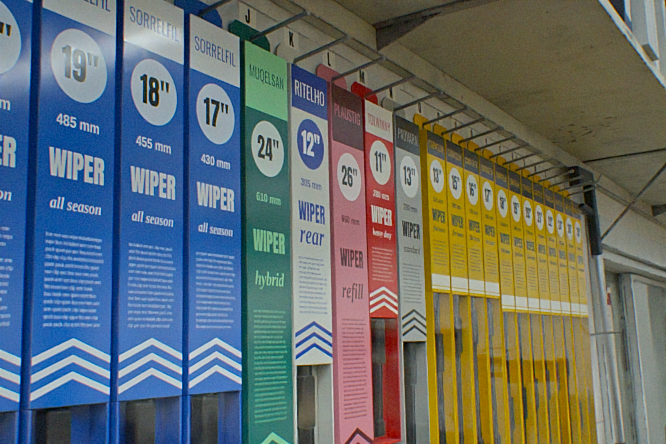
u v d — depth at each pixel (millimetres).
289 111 931
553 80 1435
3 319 587
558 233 1768
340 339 967
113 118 696
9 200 601
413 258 1160
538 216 1661
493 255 1427
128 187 703
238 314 813
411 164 1183
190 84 785
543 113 1633
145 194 720
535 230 1637
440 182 1265
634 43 1297
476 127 1522
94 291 660
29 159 630
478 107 1480
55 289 628
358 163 1049
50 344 619
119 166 700
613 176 2265
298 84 948
